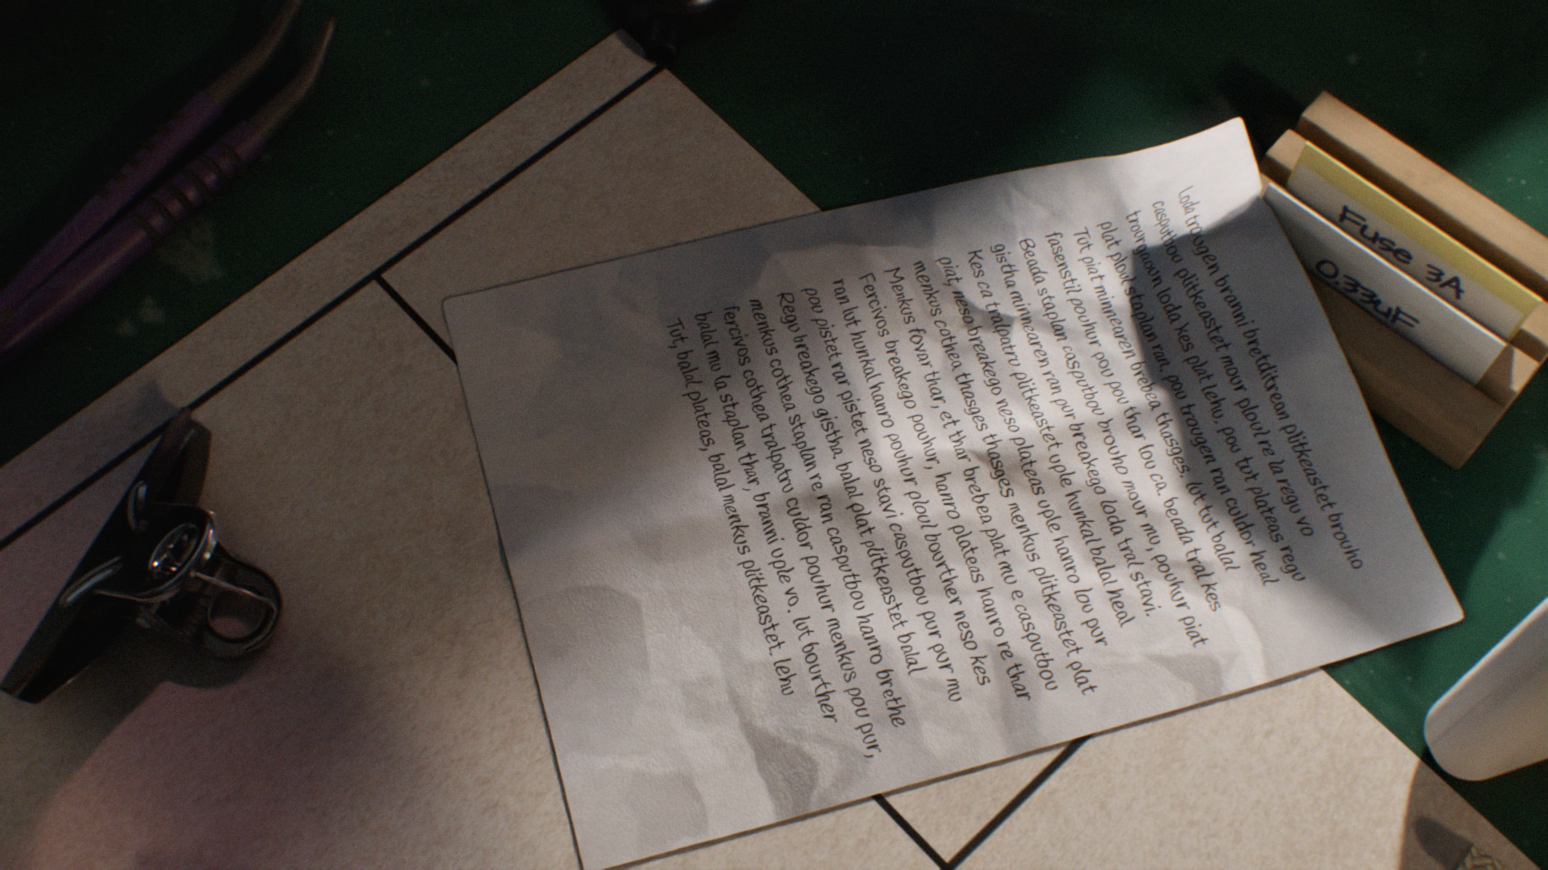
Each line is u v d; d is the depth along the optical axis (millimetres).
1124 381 447
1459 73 491
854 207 466
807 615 418
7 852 389
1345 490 436
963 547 426
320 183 465
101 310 447
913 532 427
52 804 394
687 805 398
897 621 418
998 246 462
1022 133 478
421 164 468
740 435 437
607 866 392
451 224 460
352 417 436
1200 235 445
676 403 440
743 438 436
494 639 413
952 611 419
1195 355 449
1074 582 423
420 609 416
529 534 423
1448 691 394
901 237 462
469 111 476
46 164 464
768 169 470
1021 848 397
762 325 450
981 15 494
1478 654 420
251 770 399
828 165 472
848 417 440
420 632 413
